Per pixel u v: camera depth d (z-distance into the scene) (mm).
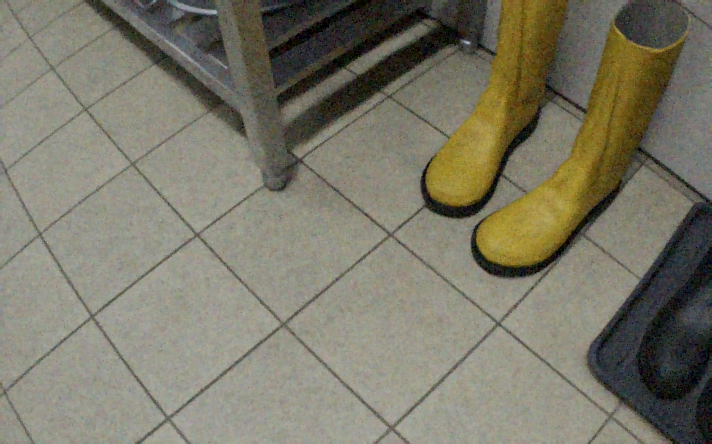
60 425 697
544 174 913
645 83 621
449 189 840
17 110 1044
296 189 906
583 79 940
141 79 1064
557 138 954
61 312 794
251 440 696
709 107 764
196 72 827
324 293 808
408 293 805
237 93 748
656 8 635
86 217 888
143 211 891
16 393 718
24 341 766
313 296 806
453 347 760
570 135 958
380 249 844
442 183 843
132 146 968
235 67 699
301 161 940
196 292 812
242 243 855
